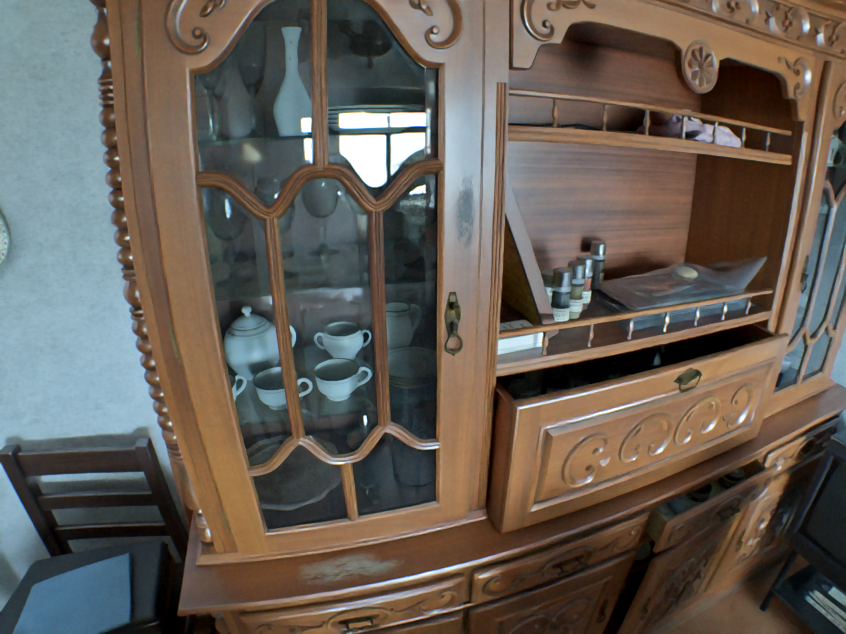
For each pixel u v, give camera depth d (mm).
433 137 921
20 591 770
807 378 1248
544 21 638
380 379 741
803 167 941
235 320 922
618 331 963
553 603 1005
